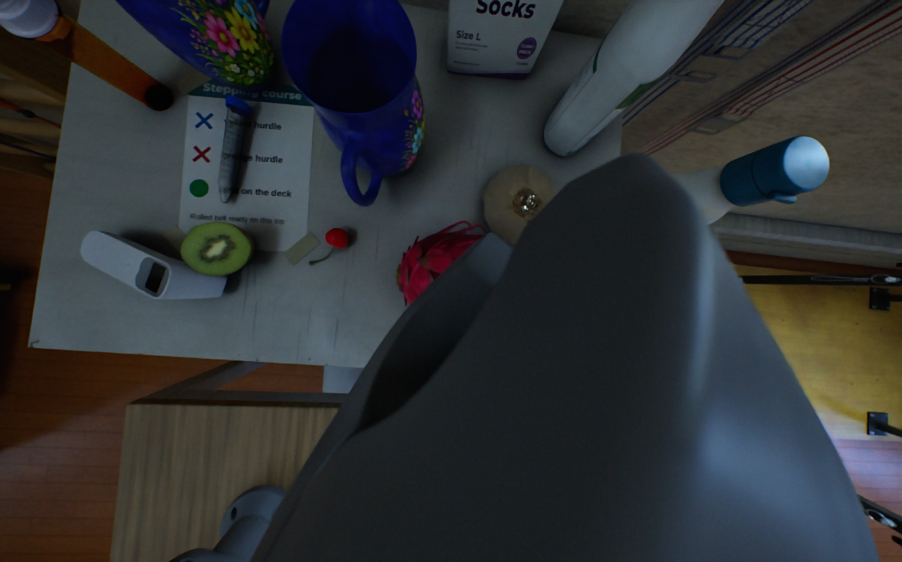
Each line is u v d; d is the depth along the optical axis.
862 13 0.221
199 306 0.242
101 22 0.243
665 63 0.159
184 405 0.305
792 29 0.274
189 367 0.951
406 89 0.145
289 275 0.250
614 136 0.284
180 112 0.246
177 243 0.241
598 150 0.282
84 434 0.915
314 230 0.253
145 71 0.245
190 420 0.305
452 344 0.071
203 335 0.241
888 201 0.650
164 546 0.298
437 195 0.265
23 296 0.913
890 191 0.599
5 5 0.152
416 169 0.264
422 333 0.066
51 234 0.233
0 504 0.886
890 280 0.622
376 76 0.210
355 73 0.203
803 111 0.384
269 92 0.254
